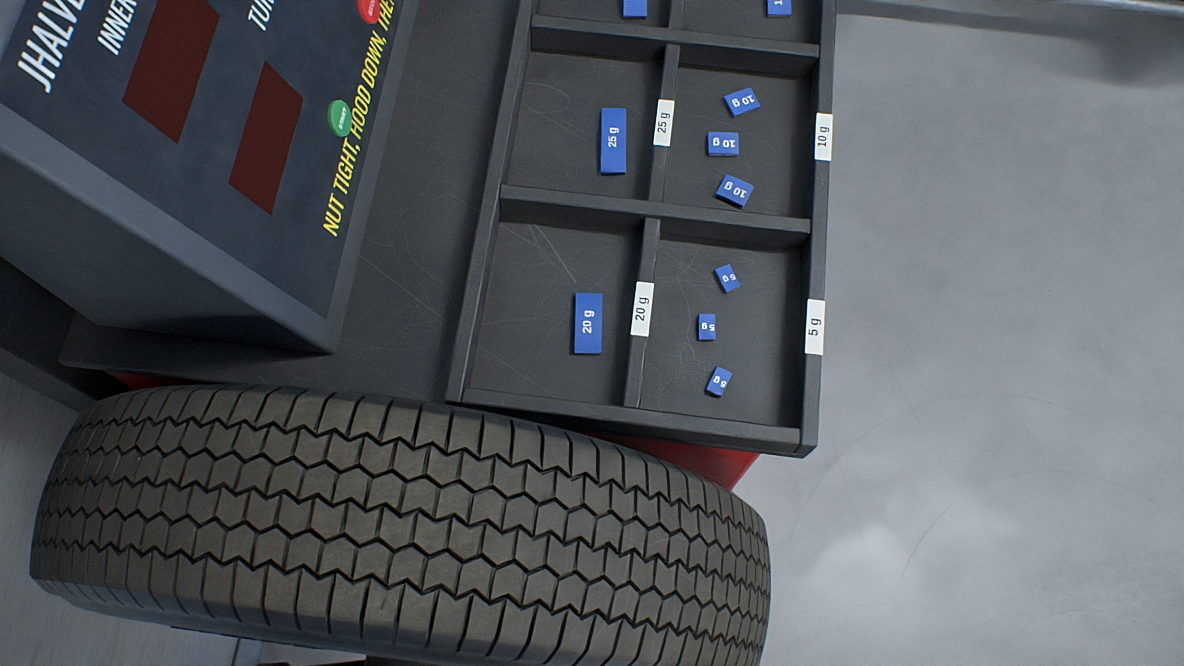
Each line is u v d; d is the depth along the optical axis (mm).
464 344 630
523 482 516
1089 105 1752
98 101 466
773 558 1462
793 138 719
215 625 513
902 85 1766
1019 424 1537
